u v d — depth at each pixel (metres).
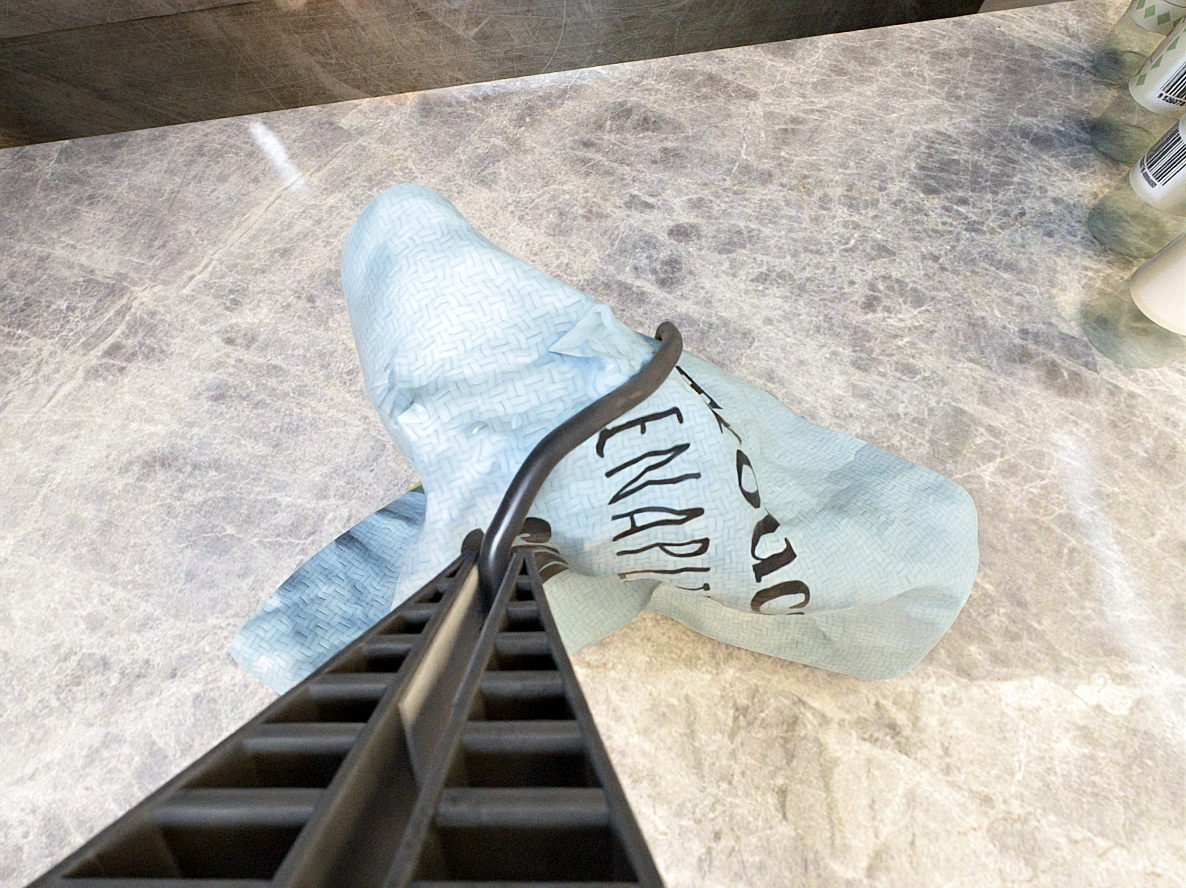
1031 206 0.378
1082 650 0.266
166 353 0.393
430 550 0.148
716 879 0.243
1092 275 0.351
